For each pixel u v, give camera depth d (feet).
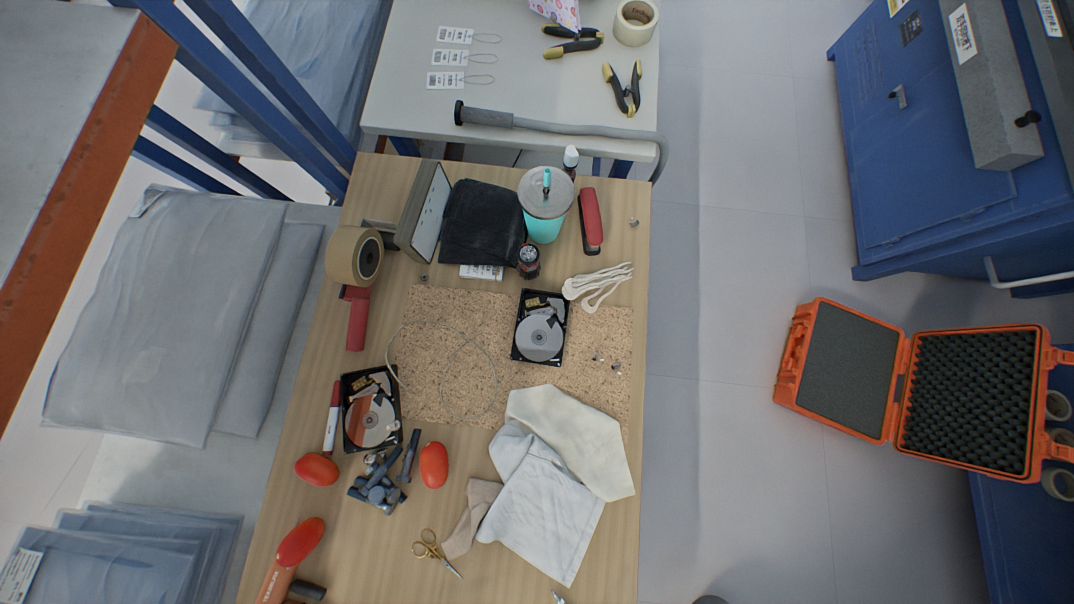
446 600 2.016
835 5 6.473
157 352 2.014
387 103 2.768
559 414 2.255
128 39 1.324
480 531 2.007
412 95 2.789
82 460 4.484
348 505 2.131
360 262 2.062
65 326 4.900
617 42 2.938
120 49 1.304
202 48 1.589
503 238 2.492
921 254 4.255
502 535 2.073
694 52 6.177
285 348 2.706
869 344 4.522
